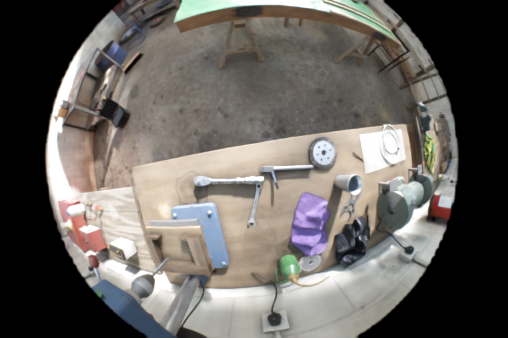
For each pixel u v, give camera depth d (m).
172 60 1.403
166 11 1.470
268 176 0.491
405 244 0.338
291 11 0.663
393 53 0.994
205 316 0.298
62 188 0.575
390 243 0.426
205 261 0.280
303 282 0.447
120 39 1.359
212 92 1.380
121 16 1.569
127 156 1.356
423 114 0.455
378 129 0.498
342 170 0.491
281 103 1.375
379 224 0.473
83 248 0.407
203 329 0.225
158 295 0.367
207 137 1.362
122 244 0.469
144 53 1.417
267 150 0.494
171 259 0.301
